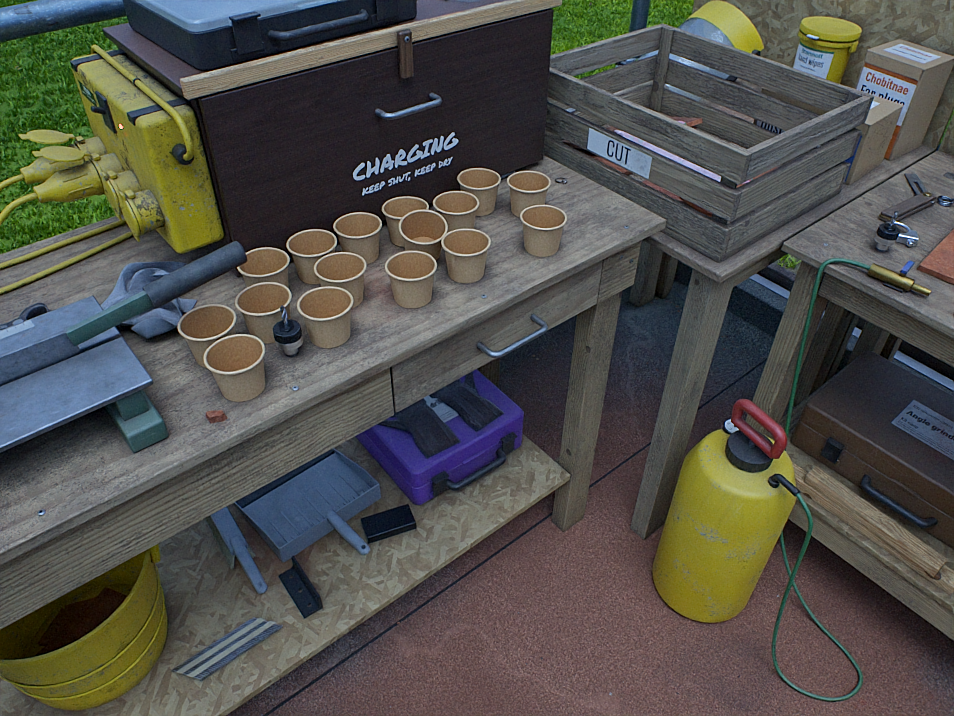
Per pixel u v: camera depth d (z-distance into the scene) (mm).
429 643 1584
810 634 1611
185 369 969
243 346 944
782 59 1818
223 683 1288
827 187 1401
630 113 1275
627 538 1794
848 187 1479
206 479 913
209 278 929
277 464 982
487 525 1551
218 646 1334
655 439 1592
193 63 955
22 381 839
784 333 1439
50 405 811
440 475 1555
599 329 1396
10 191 7947
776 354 1476
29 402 814
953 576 1413
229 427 893
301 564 1473
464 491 1618
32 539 772
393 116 1092
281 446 969
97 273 1129
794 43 1777
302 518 1552
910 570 1452
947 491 1442
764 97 1484
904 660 1567
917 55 1499
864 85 1552
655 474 1643
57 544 815
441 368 1104
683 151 1222
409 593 1676
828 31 1588
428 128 1188
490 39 1174
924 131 1601
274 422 916
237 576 1449
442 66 1141
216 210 1040
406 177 1211
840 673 1545
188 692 1274
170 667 1307
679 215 1287
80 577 862
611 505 1868
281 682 1515
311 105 1031
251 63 947
